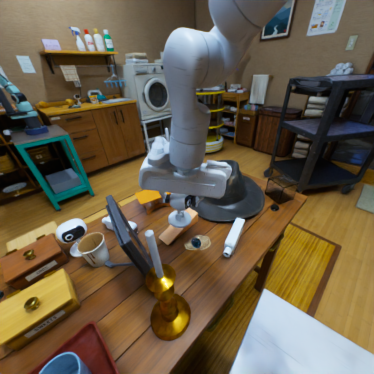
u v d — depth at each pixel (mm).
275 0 169
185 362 860
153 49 2806
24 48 1914
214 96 3095
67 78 2047
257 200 698
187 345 346
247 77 2878
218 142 2802
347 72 1965
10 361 341
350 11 1873
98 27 2257
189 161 341
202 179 394
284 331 365
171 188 412
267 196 727
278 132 1919
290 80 1618
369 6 1772
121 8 2345
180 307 388
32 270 451
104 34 2322
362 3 1795
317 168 1974
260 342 352
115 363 331
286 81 2519
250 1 170
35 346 358
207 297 417
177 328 358
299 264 1249
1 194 2020
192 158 337
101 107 2165
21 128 2035
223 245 538
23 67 1957
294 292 1098
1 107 1855
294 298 1070
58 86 2204
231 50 240
